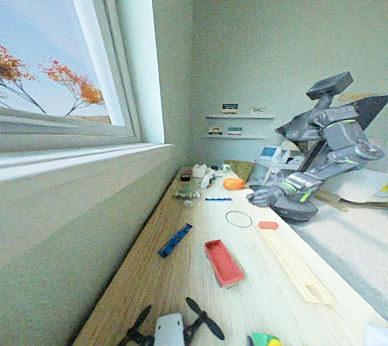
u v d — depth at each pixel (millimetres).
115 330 130
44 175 74
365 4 883
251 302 155
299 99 1230
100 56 261
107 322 136
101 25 240
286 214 830
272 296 161
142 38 292
